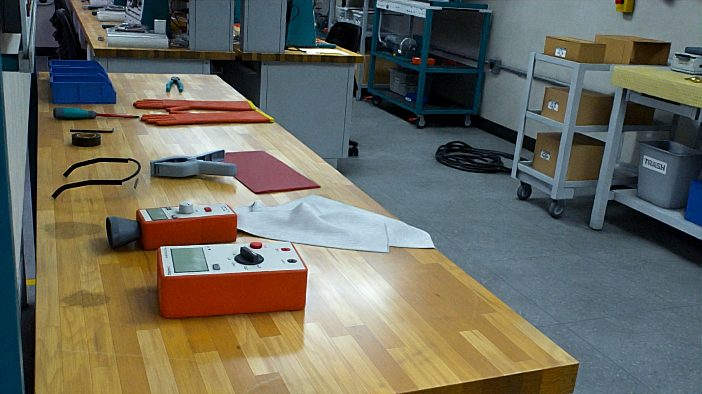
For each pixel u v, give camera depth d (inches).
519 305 118.15
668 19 171.76
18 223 39.70
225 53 160.45
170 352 32.84
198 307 35.98
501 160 208.92
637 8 180.56
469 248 140.65
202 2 155.82
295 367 32.47
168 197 53.05
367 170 187.63
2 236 22.86
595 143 163.54
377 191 171.05
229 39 160.66
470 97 253.94
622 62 159.16
